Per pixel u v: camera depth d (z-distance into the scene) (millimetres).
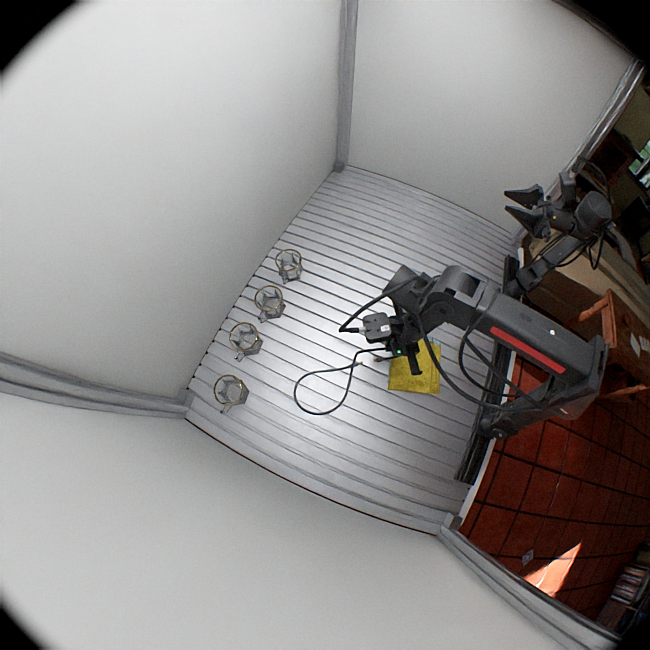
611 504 1053
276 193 668
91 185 202
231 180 472
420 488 589
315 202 882
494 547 1115
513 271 762
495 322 280
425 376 660
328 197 892
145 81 167
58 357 248
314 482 589
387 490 590
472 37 280
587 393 204
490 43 270
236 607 127
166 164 302
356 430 644
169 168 313
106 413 338
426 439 621
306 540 316
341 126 760
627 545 791
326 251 805
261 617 126
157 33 115
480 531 1170
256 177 545
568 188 262
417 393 661
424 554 386
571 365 220
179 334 550
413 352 467
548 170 529
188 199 392
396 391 664
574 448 1295
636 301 837
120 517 155
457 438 630
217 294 639
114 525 139
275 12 215
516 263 780
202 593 126
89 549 93
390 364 674
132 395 419
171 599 101
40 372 202
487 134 559
